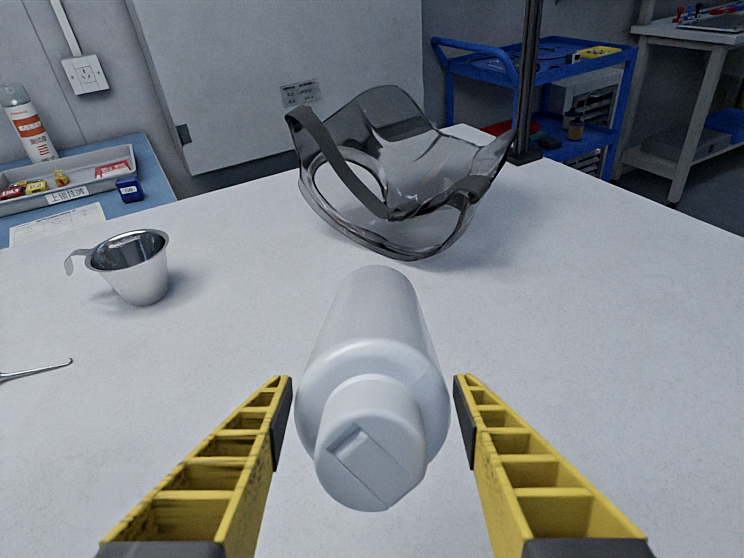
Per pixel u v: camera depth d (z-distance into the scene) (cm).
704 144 227.8
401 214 60.4
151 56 117.1
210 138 133.0
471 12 177.3
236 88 130.0
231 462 10.5
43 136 121.6
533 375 46.3
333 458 12.2
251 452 10.8
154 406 47.4
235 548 9.0
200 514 9.5
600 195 74.5
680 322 50.4
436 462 39.7
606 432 40.6
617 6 210.1
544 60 169.9
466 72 168.6
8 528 38.3
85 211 99.4
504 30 188.0
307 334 54.1
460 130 103.9
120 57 132.2
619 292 55.3
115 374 51.6
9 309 63.4
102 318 60.0
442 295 57.7
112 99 136.1
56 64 126.2
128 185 98.6
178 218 81.1
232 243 72.5
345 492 12.4
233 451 11.7
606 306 53.5
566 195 75.5
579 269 59.5
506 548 9.3
